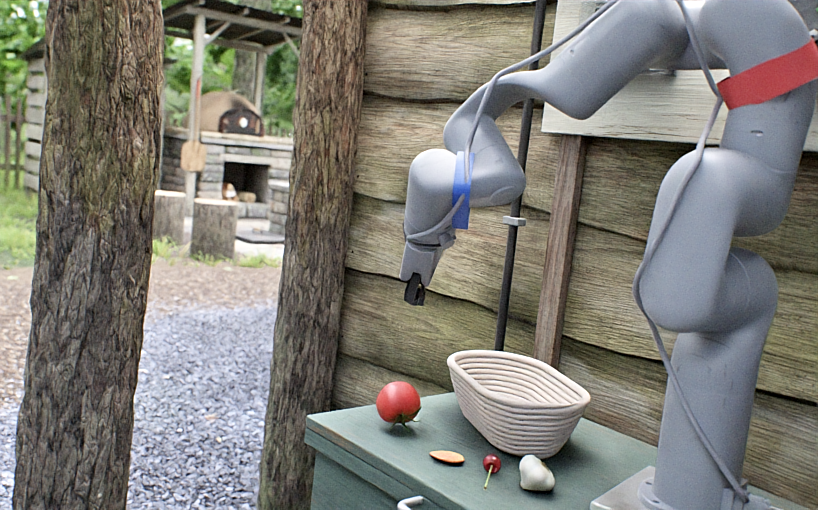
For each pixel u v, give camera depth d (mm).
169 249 6254
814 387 1154
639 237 1360
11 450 2541
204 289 5164
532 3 1535
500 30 1605
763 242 1206
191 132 8702
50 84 1180
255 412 3068
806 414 1174
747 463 1233
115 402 1246
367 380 1931
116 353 1233
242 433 2849
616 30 980
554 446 1139
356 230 1953
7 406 2870
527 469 1024
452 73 1698
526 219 1561
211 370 3527
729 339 957
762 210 894
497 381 1347
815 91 907
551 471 1112
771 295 951
